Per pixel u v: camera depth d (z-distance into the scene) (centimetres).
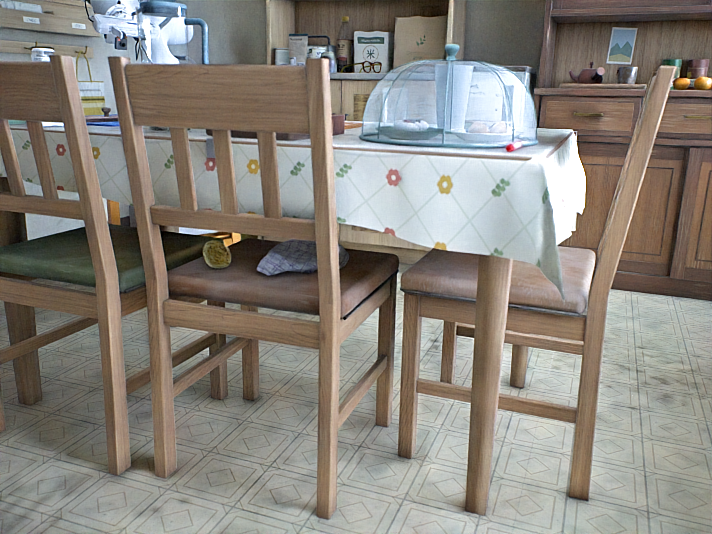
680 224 255.4
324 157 104.5
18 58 291.8
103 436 152.8
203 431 155.6
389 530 122.4
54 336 165.3
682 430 160.7
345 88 290.4
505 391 179.0
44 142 122.1
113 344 131.3
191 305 126.7
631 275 267.8
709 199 250.1
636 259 266.7
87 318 174.8
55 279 138.4
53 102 116.3
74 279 135.8
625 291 269.5
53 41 308.5
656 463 146.3
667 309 248.5
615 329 226.8
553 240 101.7
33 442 149.9
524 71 260.3
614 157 260.4
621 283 269.9
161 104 111.6
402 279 135.6
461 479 138.6
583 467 130.7
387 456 146.6
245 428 157.3
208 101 108.3
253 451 147.6
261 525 123.1
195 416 162.5
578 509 129.8
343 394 175.3
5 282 140.3
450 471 141.4
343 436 154.5
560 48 292.9
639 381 186.9
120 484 134.9
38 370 167.4
